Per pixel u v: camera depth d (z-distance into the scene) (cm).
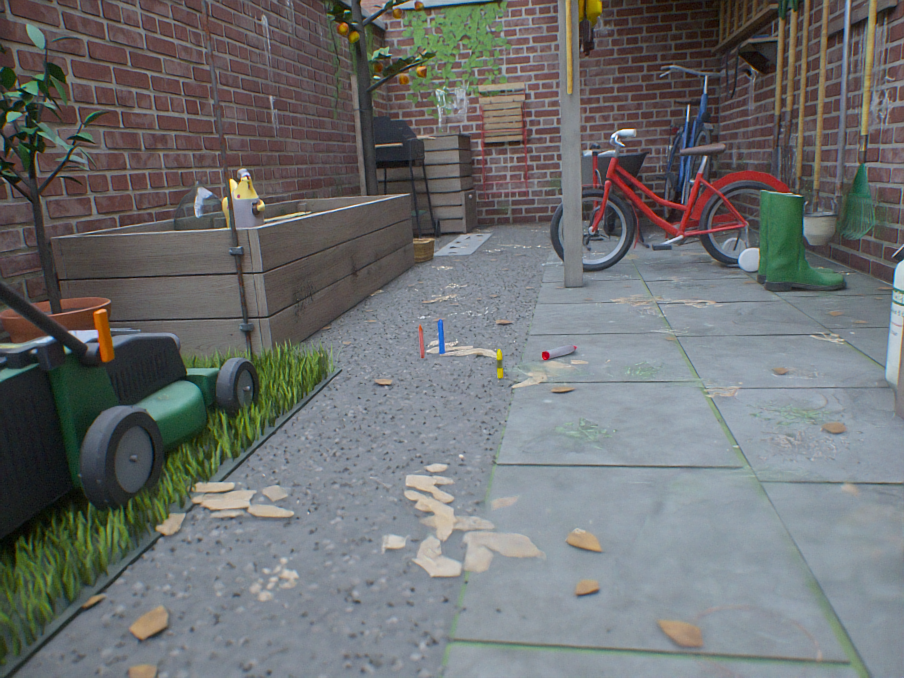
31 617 88.8
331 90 477.3
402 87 615.0
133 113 261.7
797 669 75.3
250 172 355.6
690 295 272.8
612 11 573.1
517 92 600.7
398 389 180.1
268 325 211.1
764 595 88.2
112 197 248.8
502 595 91.5
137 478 120.3
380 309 284.2
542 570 96.4
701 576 92.9
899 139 260.8
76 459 115.5
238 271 206.9
